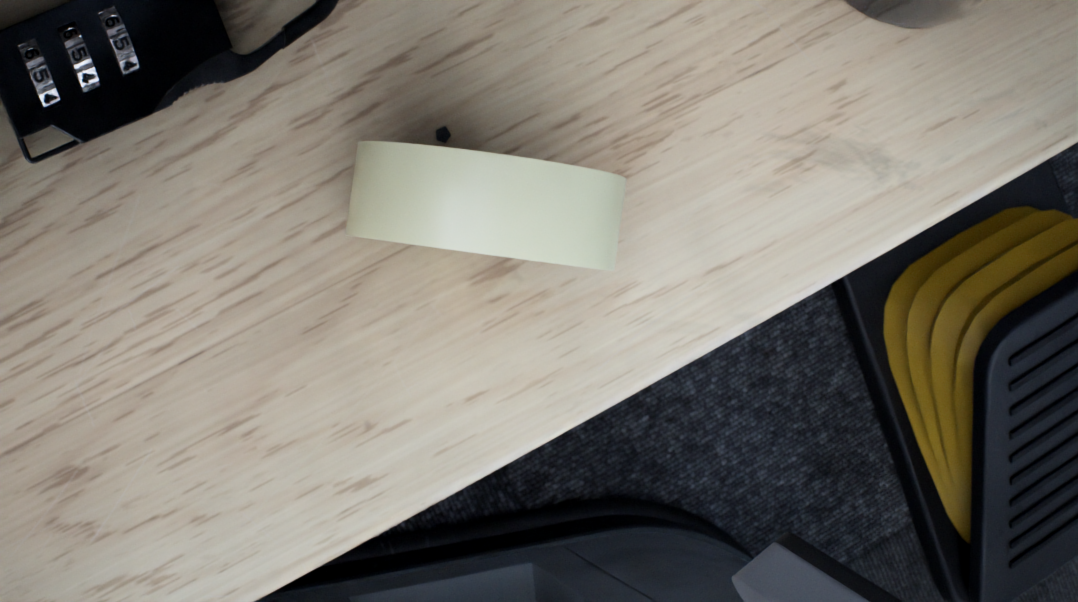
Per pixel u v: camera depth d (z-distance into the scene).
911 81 0.397
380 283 0.355
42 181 0.328
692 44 0.376
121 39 0.316
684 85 0.376
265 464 0.349
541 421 0.370
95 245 0.333
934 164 0.401
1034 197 1.043
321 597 0.840
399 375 0.358
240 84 0.341
